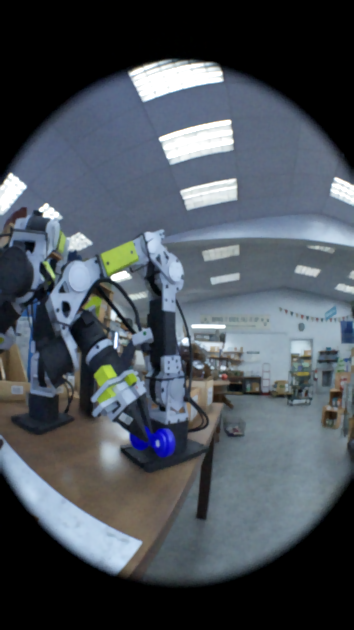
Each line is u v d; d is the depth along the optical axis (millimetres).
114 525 190
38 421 449
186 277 7378
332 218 3777
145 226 4581
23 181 2443
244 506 1179
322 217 3874
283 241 4257
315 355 7796
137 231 4712
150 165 3009
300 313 8301
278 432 2946
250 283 8182
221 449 2403
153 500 267
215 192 3820
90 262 340
